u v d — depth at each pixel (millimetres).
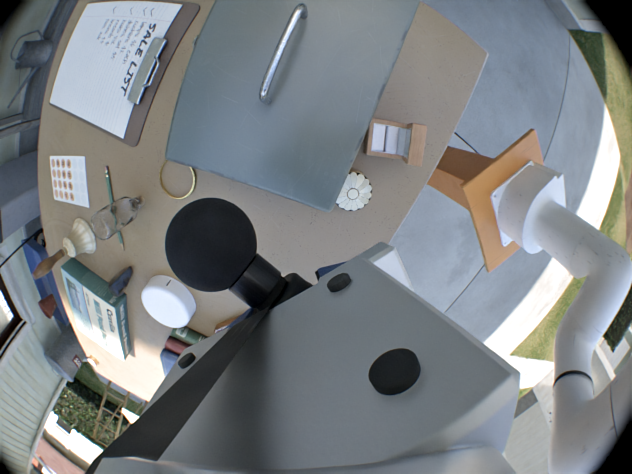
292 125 187
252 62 159
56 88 185
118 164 278
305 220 318
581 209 932
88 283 358
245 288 96
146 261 363
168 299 355
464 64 197
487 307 1397
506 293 1333
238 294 98
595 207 887
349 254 341
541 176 226
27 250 949
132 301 418
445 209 1056
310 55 155
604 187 765
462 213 1060
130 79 212
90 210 315
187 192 302
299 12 114
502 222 305
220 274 87
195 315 420
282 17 136
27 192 676
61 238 349
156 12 162
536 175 236
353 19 135
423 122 246
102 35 160
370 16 131
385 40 143
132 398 2821
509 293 1334
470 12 517
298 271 358
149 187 297
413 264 1219
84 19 124
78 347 1611
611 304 76
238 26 140
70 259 360
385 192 295
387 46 146
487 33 560
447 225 1098
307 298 59
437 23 172
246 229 94
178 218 85
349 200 274
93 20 134
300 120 184
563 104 610
